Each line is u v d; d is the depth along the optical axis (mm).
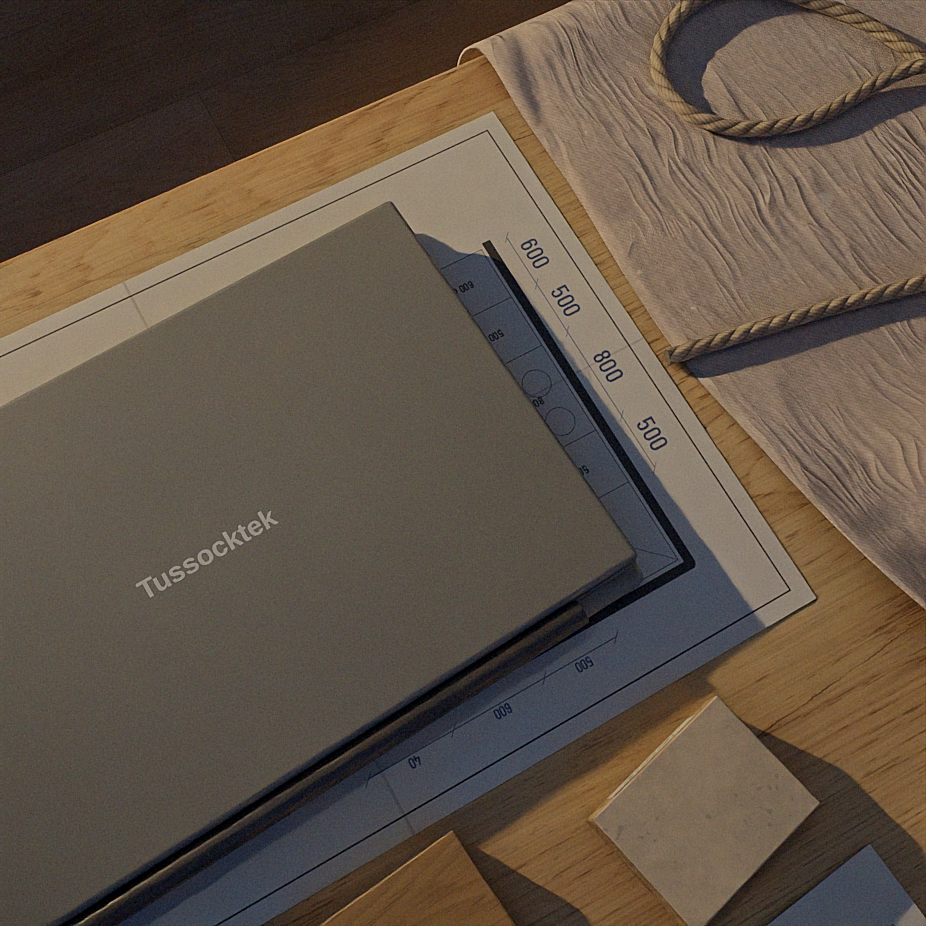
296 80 1492
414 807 491
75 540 499
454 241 579
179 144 1455
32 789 466
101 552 498
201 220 578
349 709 481
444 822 491
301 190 586
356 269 546
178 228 576
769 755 483
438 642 491
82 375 523
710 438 550
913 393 560
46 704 477
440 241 578
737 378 559
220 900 477
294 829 487
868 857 490
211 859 463
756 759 482
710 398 557
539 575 502
